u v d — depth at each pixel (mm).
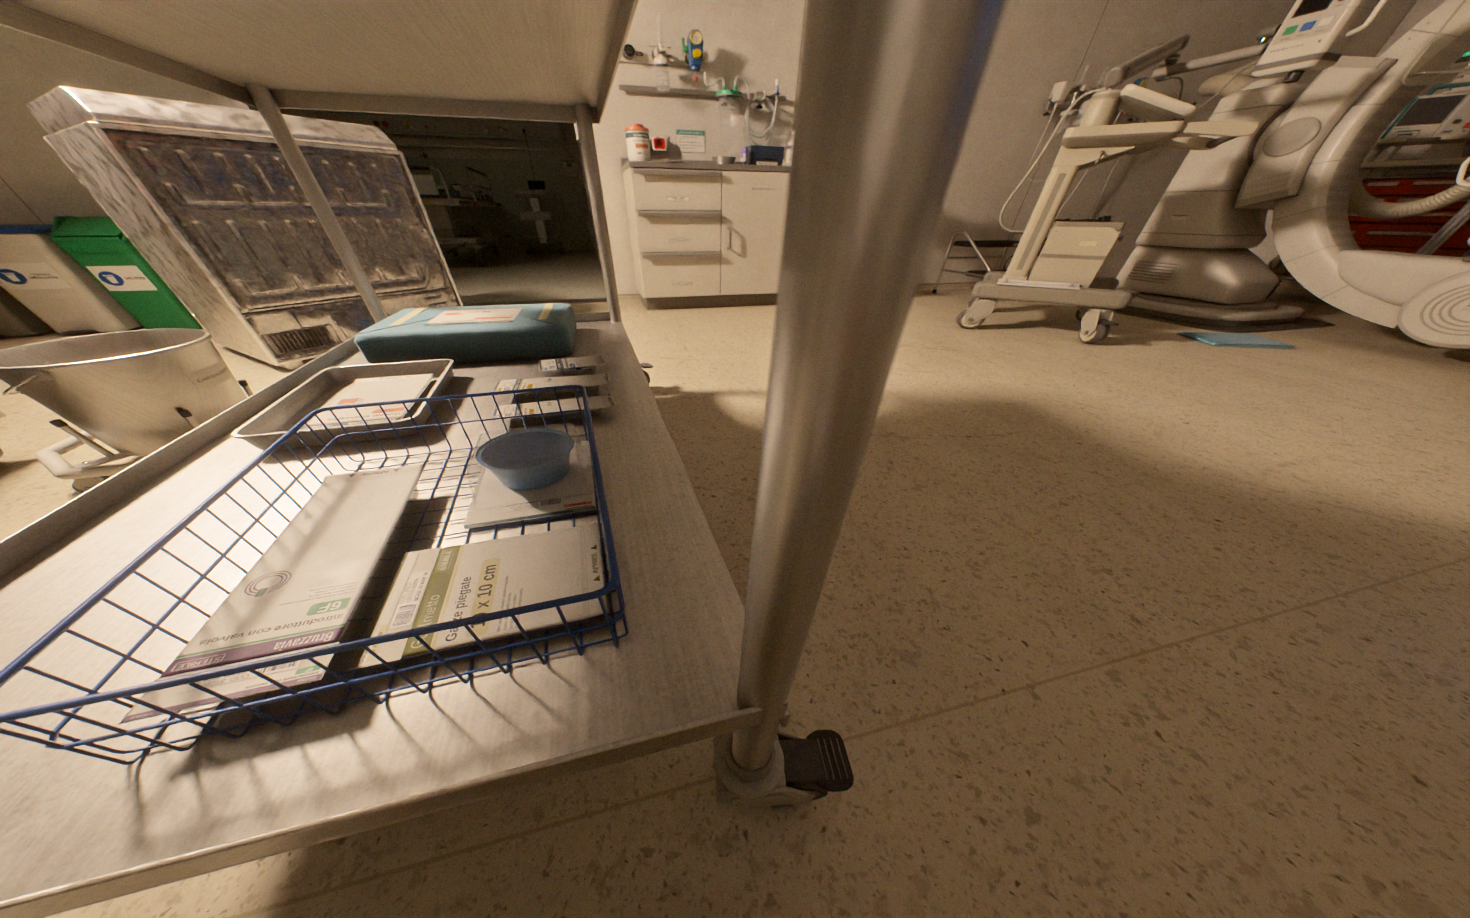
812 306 96
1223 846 415
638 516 461
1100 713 524
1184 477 995
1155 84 2777
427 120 4952
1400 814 438
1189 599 680
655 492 500
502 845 412
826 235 86
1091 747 491
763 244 2461
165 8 500
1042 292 1978
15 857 217
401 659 309
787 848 411
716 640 329
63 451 903
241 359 1714
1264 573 731
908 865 401
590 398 697
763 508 149
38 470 987
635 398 749
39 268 1824
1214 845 415
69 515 433
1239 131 1498
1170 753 486
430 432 630
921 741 495
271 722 274
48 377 748
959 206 2990
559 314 1003
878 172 77
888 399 1396
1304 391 1485
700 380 1539
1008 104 2642
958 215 3031
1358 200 2129
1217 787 457
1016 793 451
